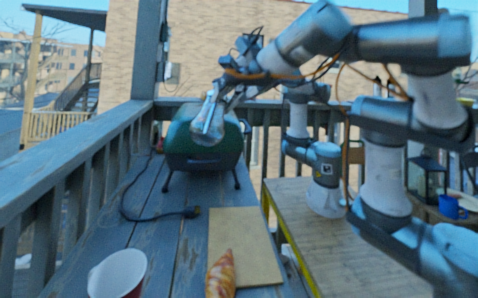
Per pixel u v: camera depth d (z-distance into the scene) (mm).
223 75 344
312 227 609
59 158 490
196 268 470
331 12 251
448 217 1155
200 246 527
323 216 657
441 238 346
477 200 1302
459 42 218
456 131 313
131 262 398
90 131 674
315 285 458
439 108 300
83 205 615
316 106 1411
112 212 625
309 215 658
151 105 1202
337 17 250
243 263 483
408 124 365
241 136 772
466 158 1525
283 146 825
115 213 622
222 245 527
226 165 760
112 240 530
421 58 249
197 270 466
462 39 216
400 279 471
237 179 780
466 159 1524
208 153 737
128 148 966
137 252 402
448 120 309
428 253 350
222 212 643
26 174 419
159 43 1296
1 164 451
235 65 546
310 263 497
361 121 426
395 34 262
